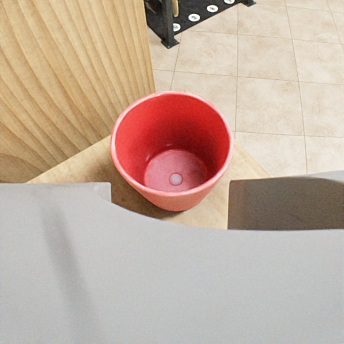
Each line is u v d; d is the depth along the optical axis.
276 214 0.066
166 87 1.591
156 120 0.323
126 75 0.419
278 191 0.067
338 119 1.385
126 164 0.285
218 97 1.529
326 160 1.248
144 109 0.306
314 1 2.031
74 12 0.311
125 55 0.395
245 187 0.079
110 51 0.375
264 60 1.677
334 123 1.372
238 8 1.999
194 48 1.768
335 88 1.513
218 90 1.558
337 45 1.727
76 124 0.416
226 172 0.343
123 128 0.291
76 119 0.410
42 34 0.302
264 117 1.432
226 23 1.902
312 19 1.898
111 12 0.340
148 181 0.334
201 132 0.322
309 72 1.600
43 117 0.370
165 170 0.341
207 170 0.336
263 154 1.303
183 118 0.322
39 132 0.381
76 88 0.377
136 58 0.410
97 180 0.344
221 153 0.283
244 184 0.080
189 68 1.669
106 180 0.344
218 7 2.001
